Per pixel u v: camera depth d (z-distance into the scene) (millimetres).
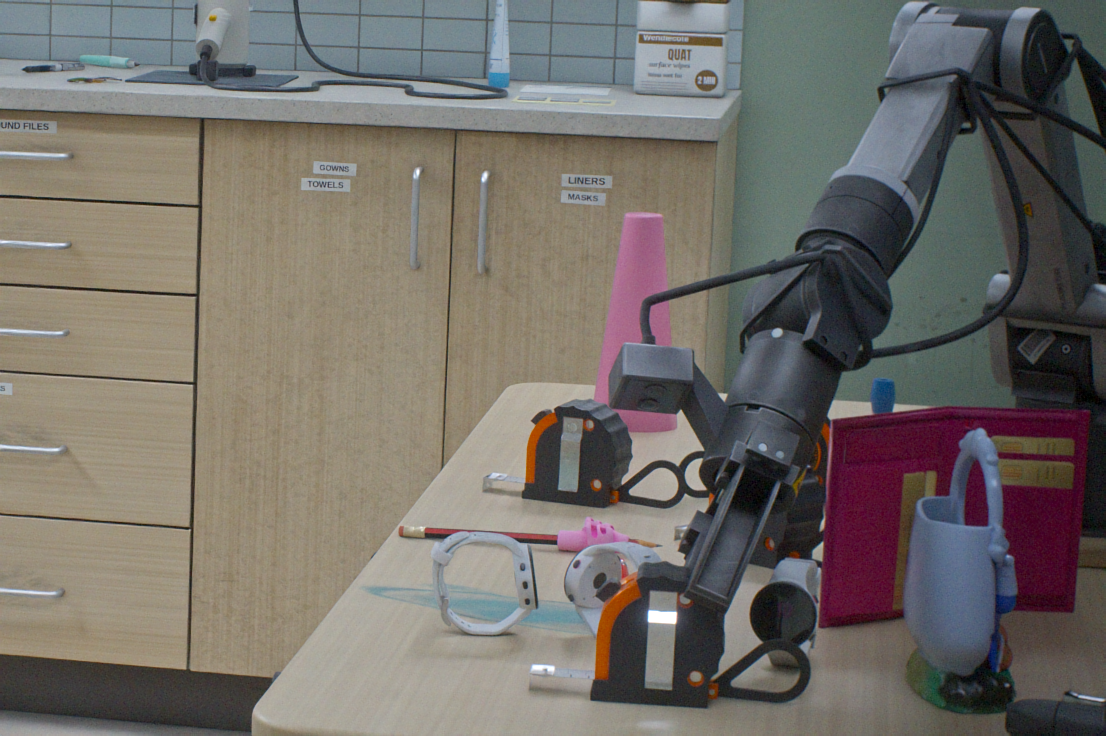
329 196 3982
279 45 4589
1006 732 1578
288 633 4084
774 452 1592
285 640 4086
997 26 1827
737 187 4480
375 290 3987
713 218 3897
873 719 1597
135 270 4054
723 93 4232
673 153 3876
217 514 4080
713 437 1669
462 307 3965
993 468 1609
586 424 2147
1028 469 1841
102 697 4232
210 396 4058
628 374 1667
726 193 4217
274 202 3999
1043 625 1822
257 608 4088
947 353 4449
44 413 4112
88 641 4148
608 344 2476
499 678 1663
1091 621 1836
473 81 4449
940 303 4440
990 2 4361
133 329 4067
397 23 4545
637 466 2311
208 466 4073
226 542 4083
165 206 4033
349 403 4018
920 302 4447
